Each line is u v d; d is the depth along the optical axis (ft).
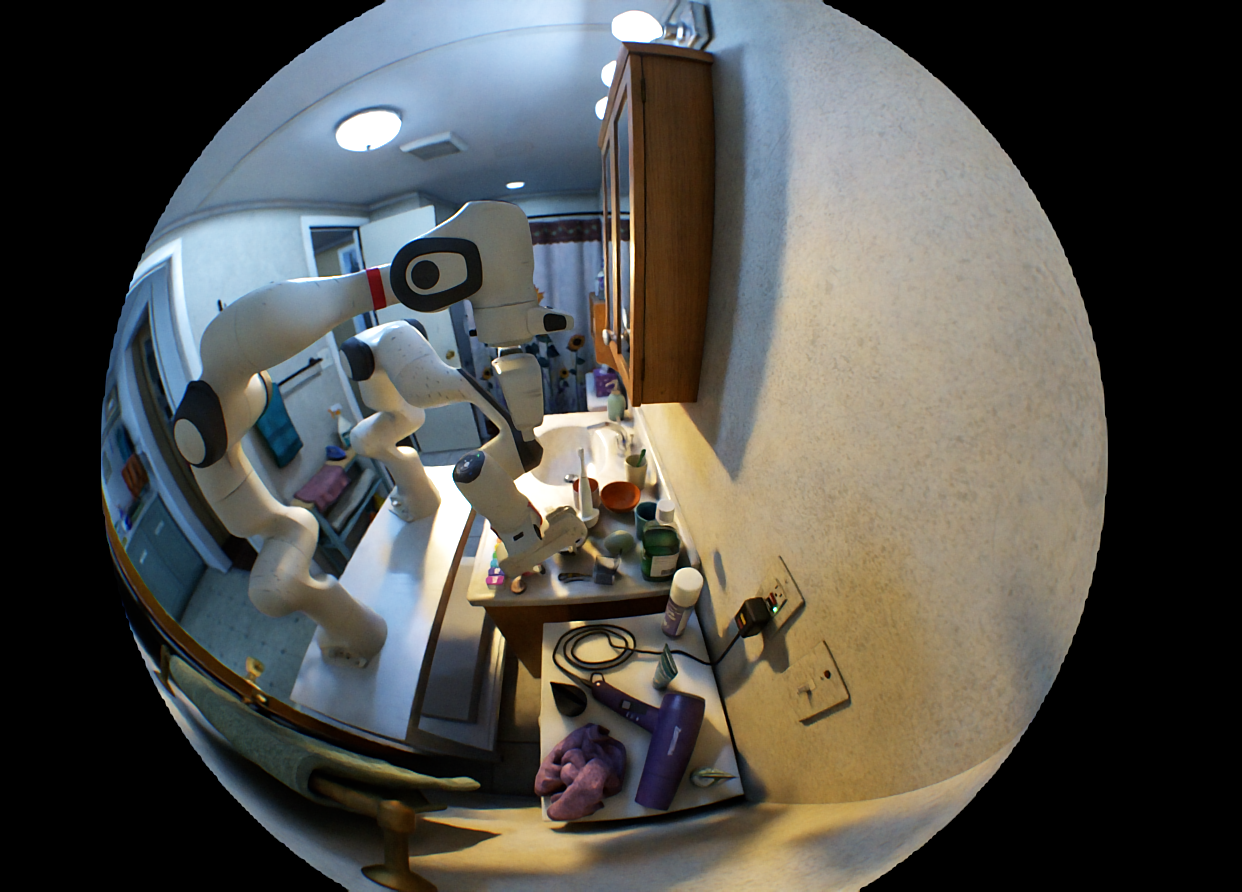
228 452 0.904
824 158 0.557
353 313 1.129
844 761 0.558
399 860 0.196
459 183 5.462
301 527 1.468
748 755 1.194
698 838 0.637
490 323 1.144
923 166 0.272
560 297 7.262
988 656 0.243
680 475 2.558
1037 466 0.209
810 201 0.695
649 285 1.584
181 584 2.997
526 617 2.477
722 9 0.408
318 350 4.435
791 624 1.033
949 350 0.400
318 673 1.618
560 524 1.985
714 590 1.876
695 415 2.095
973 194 0.186
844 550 0.781
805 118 0.533
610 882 0.344
